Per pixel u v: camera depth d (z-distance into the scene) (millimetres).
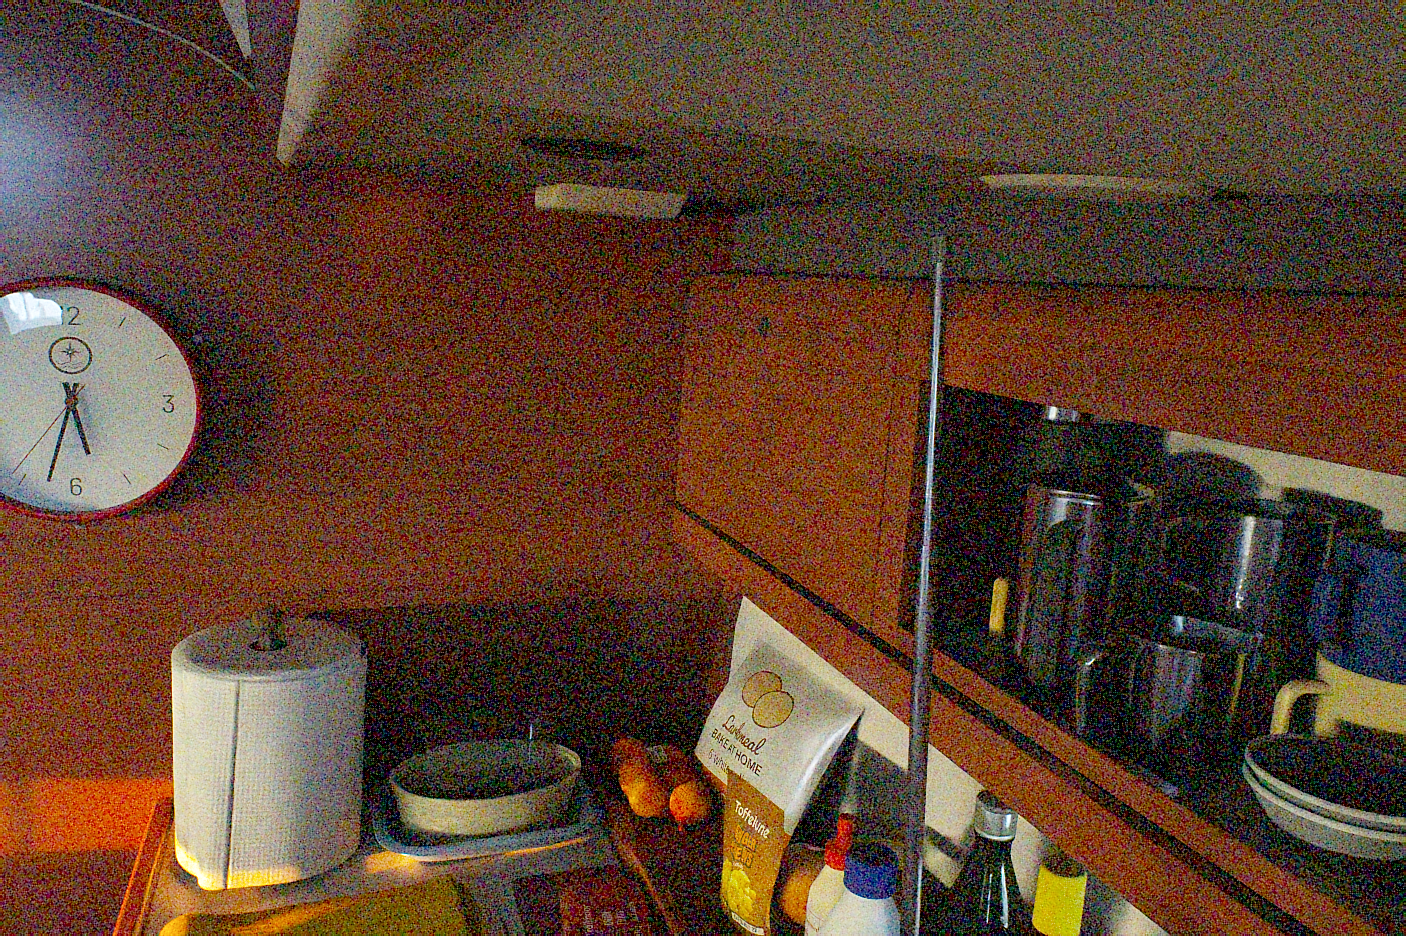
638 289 1391
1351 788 616
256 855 1132
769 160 648
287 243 1236
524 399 1366
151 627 1261
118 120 1155
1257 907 554
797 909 1060
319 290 1257
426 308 1303
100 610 1239
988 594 971
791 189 955
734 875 1084
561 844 1286
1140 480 928
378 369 1297
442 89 423
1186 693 655
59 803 1262
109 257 1176
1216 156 443
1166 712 662
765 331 1158
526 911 1133
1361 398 497
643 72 337
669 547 1474
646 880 1162
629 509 1443
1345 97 285
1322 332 523
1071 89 306
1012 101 337
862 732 1223
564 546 1421
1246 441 559
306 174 1229
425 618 1374
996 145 467
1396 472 481
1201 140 396
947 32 242
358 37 285
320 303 1260
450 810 1224
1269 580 713
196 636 1204
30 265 1152
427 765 1333
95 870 1290
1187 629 721
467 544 1375
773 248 1295
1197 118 342
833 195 1001
